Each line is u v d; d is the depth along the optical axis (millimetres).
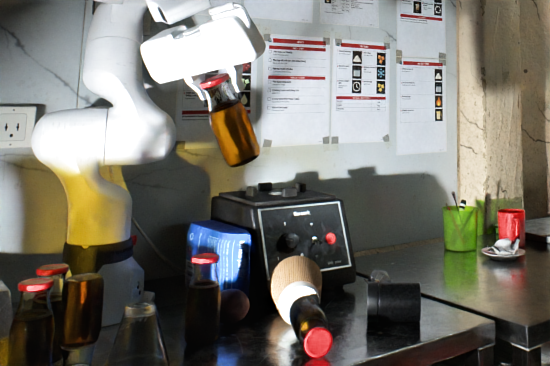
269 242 1373
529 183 2450
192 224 1433
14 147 1366
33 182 1411
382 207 1998
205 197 1649
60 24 1481
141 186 1553
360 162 1965
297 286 1207
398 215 2033
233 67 1002
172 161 1607
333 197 1523
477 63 2215
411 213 2067
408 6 2157
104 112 1286
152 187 1569
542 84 2566
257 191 1589
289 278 1238
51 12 1472
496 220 2144
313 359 1050
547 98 2576
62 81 1470
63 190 1446
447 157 2193
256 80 1775
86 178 1235
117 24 1374
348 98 1961
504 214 1902
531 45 2550
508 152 2218
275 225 1399
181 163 1620
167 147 1311
